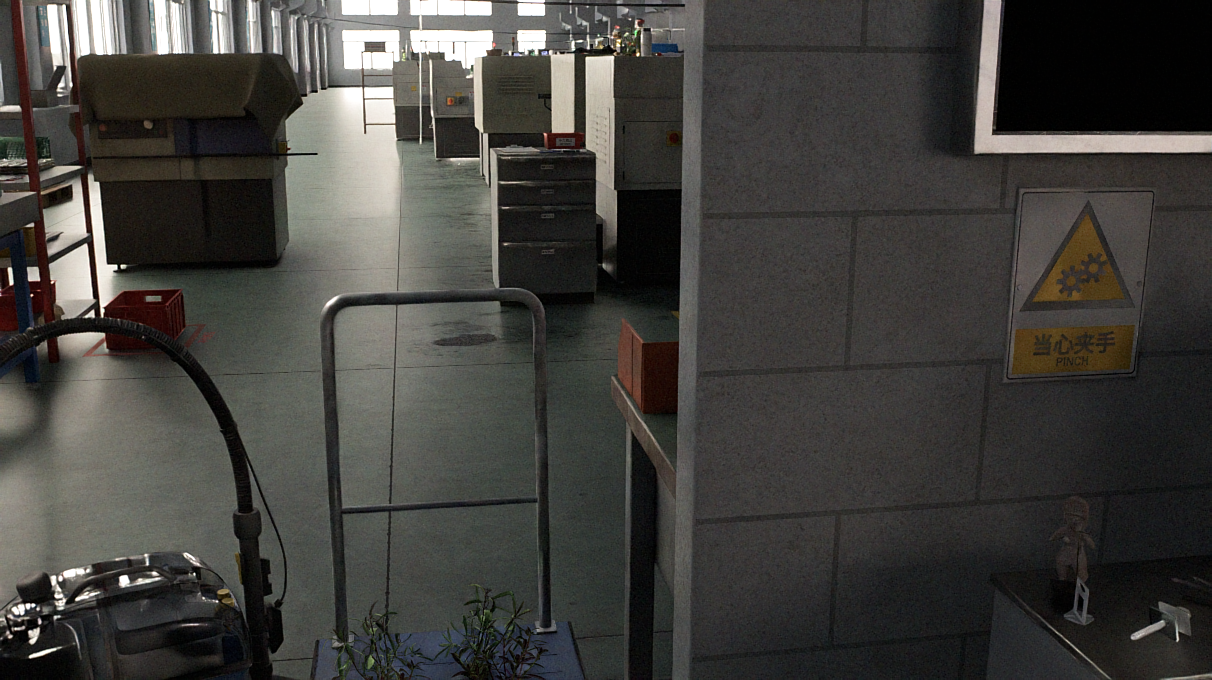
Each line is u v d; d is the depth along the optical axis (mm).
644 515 2190
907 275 1454
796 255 1423
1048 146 1380
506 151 6532
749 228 1405
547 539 2417
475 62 13234
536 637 2418
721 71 1354
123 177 7515
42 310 5792
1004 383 1513
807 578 1534
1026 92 1358
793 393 1466
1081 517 1368
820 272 1434
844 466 1503
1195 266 1520
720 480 1478
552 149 6590
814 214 1414
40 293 5763
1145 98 1385
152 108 7367
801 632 1552
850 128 1396
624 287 7162
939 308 1472
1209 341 1551
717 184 1385
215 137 7528
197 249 7752
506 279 6552
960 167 1431
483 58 12145
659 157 6966
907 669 1595
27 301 4847
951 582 1573
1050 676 1320
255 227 7781
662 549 2141
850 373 1473
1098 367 1526
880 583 1554
